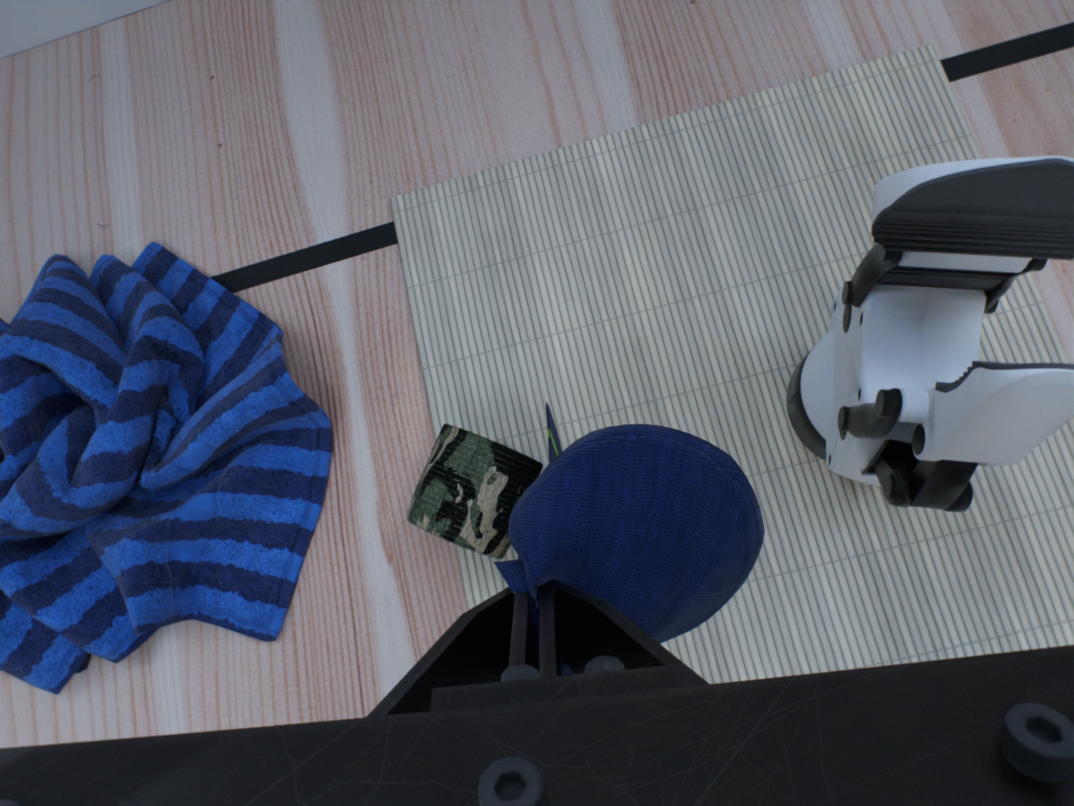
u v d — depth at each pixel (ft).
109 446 1.150
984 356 1.141
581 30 1.399
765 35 1.337
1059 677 0.177
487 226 1.321
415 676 0.332
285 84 1.477
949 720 0.170
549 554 0.398
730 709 0.179
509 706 0.186
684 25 1.367
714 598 0.486
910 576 1.088
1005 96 1.243
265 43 1.508
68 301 1.266
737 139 1.285
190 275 1.396
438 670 0.344
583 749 0.172
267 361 1.223
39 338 1.177
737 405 1.183
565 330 1.255
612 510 0.430
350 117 1.435
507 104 1.387
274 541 1.252
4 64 1.610
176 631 1.257
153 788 0.172
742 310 1.216
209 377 1.342
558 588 0.393
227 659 1.233
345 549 1.244
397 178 1.388
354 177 1.403
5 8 1.494
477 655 0.373
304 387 1.322
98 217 1.476
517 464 1.067
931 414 0.720
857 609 1.089
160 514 1.198
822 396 1.017
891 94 1.260
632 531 0.435
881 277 0.846
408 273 1.324
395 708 0.319
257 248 1.401
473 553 1.195
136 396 1.188
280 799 0.167
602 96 1.360
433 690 0.207
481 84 1.406
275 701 1.205
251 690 1.215
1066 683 0.176
